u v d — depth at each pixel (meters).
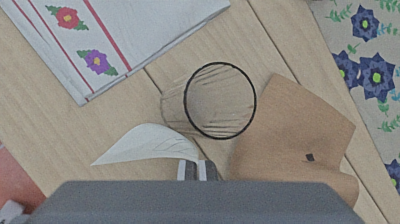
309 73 0.439
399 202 0.475
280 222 0.101
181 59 0.385
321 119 0.419
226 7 0.401
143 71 0.371
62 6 0.344
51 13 0.339
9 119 0.328
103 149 0.354
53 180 0.338
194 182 0.121
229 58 0.404
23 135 0.331
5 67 0.329
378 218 0.462
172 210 0.103
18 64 0.333
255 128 0.398
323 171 0.387
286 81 0.402
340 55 0.454
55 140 0.340
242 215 0.102
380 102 0.472
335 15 0.452
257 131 0.398
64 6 0.344
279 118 0.401
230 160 0.398
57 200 0.109
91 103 0.352
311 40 0.442
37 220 0.101
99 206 0.106
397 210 0.473
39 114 0.336
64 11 0.344
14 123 0.329
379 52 0.475
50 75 0.341
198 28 0.392
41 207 0.109
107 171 0.354
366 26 0.470
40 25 0.335
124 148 0.225
